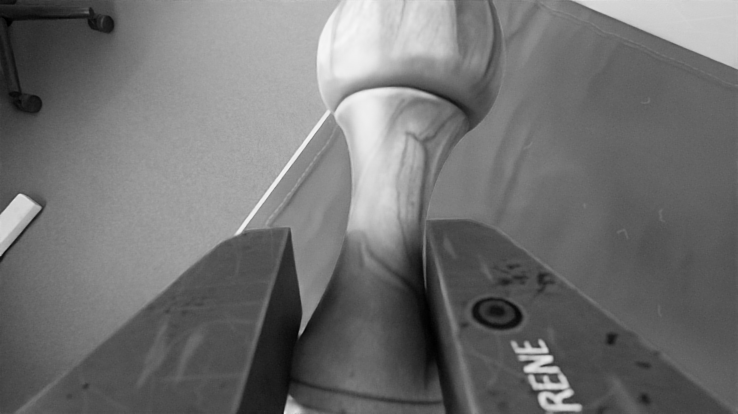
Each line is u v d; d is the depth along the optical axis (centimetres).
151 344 7.6
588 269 17.1
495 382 6.5
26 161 128.6
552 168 18.5
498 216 18.1
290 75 128.8
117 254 117.3
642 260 17.0
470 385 6.5
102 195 122.9
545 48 20.2
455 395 7.6
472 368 6.8
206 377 6.9
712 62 19.2
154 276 114.5
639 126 18.7
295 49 131.4
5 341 113.1
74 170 126.2
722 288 16.5
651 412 6.0
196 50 134.7
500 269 9.0
